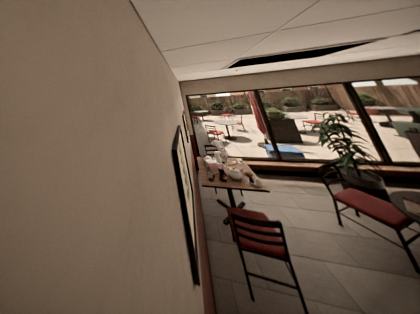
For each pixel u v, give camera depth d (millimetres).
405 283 1045
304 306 939
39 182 95
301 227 1517
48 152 105
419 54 2231
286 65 2161
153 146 361
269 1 496
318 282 1089
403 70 2261
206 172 1849
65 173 114
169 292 269
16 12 103
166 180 417
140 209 225
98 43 205
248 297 1043
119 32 294
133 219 199
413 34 1070
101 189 150
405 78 2279
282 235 1031
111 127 193
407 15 716
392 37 1103
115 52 255
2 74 88
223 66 1756
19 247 79
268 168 2503
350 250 1275
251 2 493
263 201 1905
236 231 1135
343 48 1302
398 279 1068
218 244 1421
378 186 1692
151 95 453
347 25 778
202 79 3145
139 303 173
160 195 335
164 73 923
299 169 2383
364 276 1100
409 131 1496
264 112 2701
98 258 128
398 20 771
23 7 109
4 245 74
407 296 983
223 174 1655
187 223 534
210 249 1382
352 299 991
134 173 230
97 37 205
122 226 172
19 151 88
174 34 699
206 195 2107
